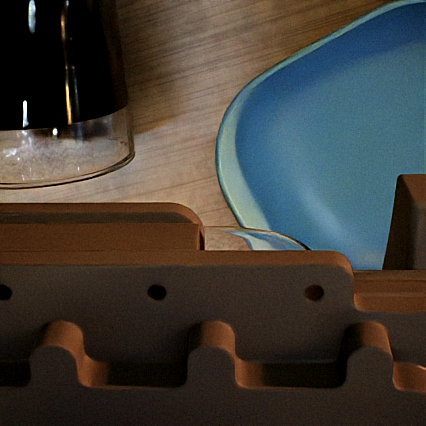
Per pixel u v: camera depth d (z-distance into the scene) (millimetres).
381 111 302
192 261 113
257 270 112
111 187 340
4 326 117
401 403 114
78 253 115
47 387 115
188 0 308
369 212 315
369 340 111
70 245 119
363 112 303
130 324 117
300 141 310
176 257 114
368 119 304
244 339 117
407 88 297
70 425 118
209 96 319
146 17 314
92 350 119
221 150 277
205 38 312
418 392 113
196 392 114
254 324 116
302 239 312
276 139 309
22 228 124
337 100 303
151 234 121
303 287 113
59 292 115
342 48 290
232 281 113
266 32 306
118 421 117
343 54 293
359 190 313
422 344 116
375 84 299
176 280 113
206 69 315
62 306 116
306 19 302
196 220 126
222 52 312
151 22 314
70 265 113
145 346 118
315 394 114
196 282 113
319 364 118
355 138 307
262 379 115
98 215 125
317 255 113
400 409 114
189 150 327
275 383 115
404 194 132
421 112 299
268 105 302
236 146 292
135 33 317
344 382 113
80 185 342
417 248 130
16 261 114
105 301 115
